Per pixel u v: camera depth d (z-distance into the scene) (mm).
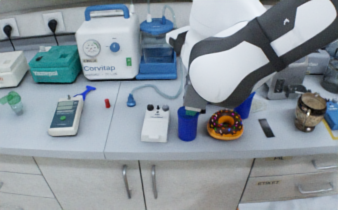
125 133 708
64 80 884
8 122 753
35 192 861
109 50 821
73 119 709
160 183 787
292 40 239
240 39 281
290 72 744
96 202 874
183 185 792
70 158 728
